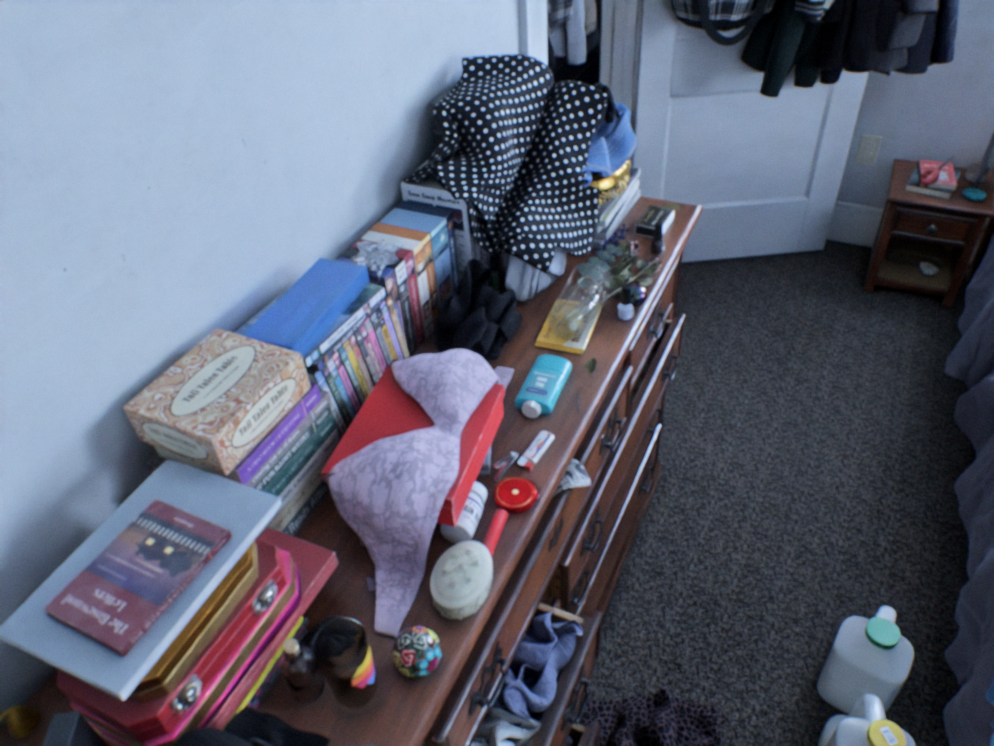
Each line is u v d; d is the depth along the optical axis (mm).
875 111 2854
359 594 1021
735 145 2821
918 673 1795
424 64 1436
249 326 1119
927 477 2234
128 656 750
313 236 1258
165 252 986
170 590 792
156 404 952
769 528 2130
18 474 870
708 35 2354
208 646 808
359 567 1053
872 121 2879
